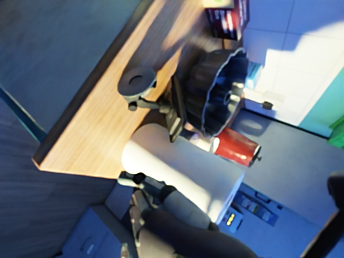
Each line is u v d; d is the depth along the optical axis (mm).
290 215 1497
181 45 372
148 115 384
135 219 183
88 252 1443
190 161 304
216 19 393
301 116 813
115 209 1699
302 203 811
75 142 270
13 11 572
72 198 1423
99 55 283
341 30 404
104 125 300
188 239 127
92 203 1640
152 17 285
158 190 172
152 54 318
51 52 356
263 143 965
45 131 268
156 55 327
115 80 280
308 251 94
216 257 116
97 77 264
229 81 568
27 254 1307
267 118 1003
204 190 271
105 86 270
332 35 424
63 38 357
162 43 327
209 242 123
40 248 1379
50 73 326
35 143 1025
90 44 307
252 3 459
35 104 308
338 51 451
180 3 320
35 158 254
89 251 1443
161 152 326
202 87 381
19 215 1132
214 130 553
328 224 89
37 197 1178
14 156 968
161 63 347
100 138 305
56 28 388
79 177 1389
